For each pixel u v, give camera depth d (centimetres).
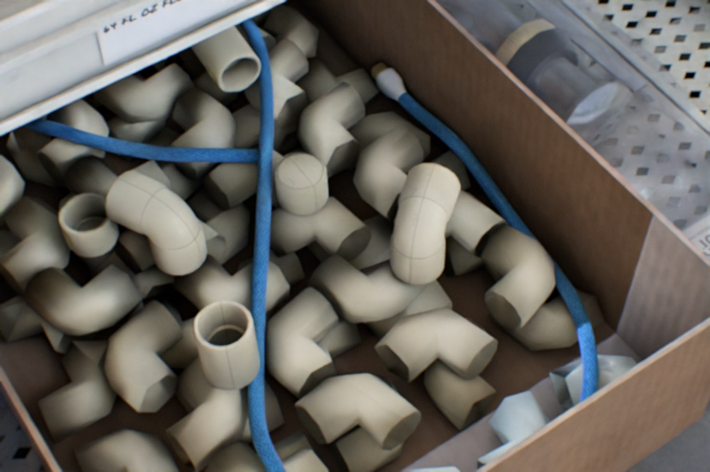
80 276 71.3
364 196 69.0
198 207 71.6
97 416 64.0
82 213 66.0
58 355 68.1
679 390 59.2
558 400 65.4
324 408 59.7
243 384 60.1
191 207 72.0
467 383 63.5
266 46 77.4
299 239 67.0
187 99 72.5
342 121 72.2
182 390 61.8
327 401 59.9
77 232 63.6
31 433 52.6
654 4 85.0
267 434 58.4
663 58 82.0
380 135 74.4
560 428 52.8
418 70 73.7
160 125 76.3
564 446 54.8
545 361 67.0
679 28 83.6
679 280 59.8
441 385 63.8
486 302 65.2
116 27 42.4
